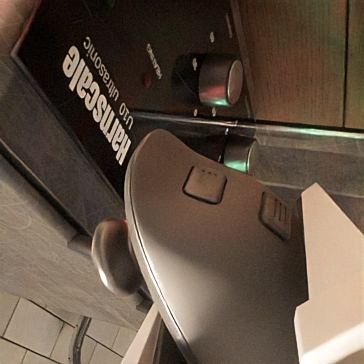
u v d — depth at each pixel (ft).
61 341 3.144
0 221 0.934
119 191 0.983
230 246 0.290
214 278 0.289
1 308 2.569
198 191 0.309
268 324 0.304
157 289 0.297
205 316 0.300
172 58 1.048
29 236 0.963
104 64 0.842
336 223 0.273
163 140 0.334
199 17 1.114
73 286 1.274
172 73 1.064
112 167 0.940
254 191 0.334
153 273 0.291
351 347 0.176
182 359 0.365
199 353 0.317
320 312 0.196
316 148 1.875
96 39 0.807
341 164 3.356
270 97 1.697
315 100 1.637
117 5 0.835
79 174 0.869
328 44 1.411
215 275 0.289
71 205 0.870
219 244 0.289
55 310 3.005
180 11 1.031
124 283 0.359
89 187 0.906
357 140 1.746
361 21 1.307
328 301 0.197
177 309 0.301
